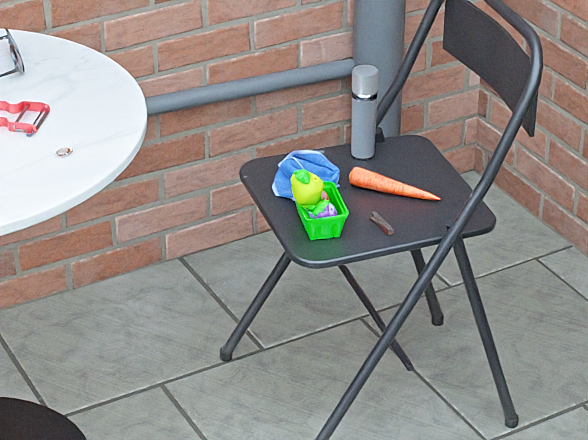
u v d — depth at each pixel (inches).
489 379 118.58
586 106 127.57
